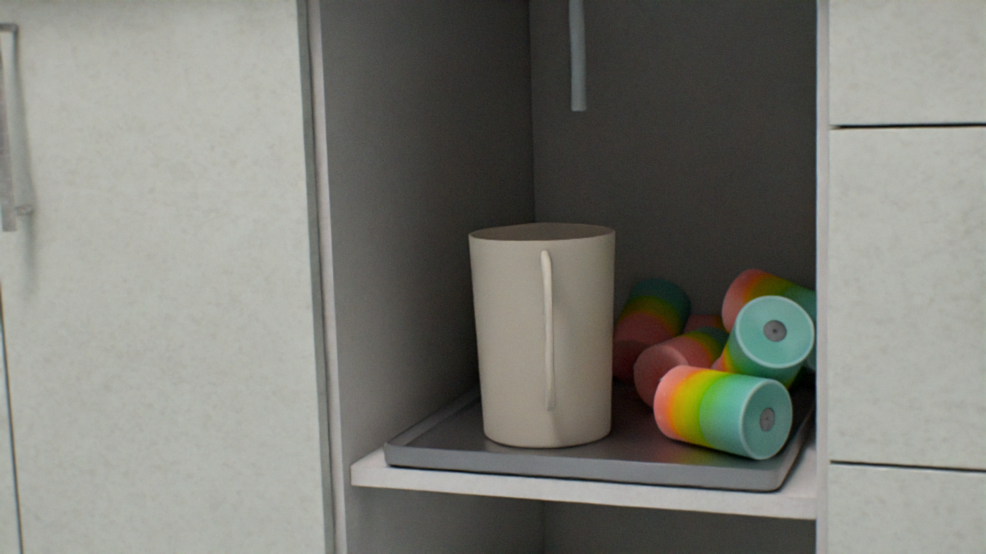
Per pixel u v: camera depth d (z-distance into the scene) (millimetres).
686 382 1250
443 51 1446
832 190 1050
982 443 1042
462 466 1219
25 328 1314
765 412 1211
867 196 1042
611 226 1703
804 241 1629
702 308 1681
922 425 1054
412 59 1372
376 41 1294
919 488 1062
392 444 1261
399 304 1355
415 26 1377
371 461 1268
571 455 1249
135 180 1250
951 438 1048
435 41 1425
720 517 1712
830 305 1063
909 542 1070
